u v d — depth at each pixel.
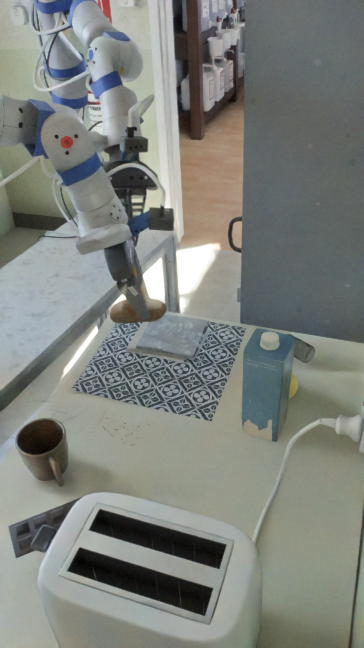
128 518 0.678
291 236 1.200
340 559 0.814
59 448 0.915
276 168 1.118
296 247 1.212
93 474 0.964
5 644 0.737
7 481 0.959
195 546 0.666
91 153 0.805
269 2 0.940
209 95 4.504
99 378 1.161
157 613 0.580
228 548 0.635
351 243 1.163
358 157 1.050
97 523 0.688
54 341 1.285
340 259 1.194
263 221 1.200
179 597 0.640
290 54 0.980
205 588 0.605
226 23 4.381
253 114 1.067
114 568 0.650
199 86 4.263
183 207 3.514
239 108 5.220
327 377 1.132
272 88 1.026
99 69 0.978
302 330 1.342
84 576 0.675
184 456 0.986
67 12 1.193
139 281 1.026
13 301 1.424
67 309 1.383
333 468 0.949
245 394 0.961
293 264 1.240
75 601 0.594
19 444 0.936
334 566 0.806
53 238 1.694
